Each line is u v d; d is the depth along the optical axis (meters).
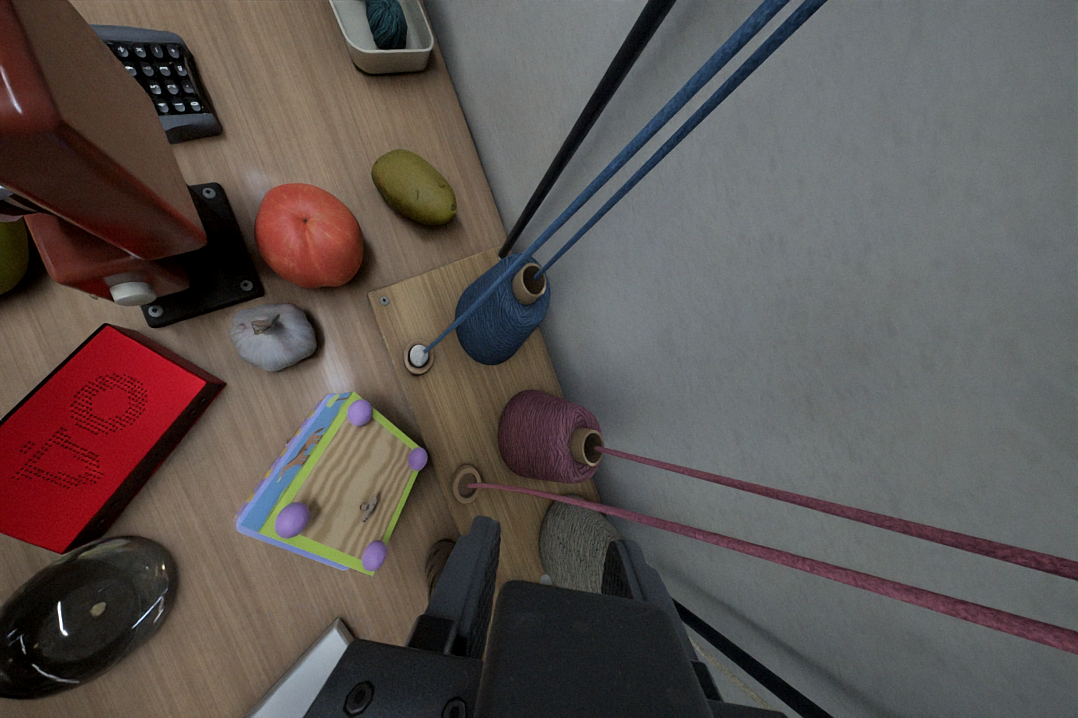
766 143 0.152
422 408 0.321
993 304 0.112
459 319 0.231
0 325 0.209
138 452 0.214
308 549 0.200
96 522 0.208
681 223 0.204
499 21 0.294
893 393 0.142
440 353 0.337
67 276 0.174
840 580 0.088
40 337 0.217
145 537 0.228
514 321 0.250
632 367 0.293
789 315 0.168
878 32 0.114
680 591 0.349
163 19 0.272
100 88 0.144
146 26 0.266
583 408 0.272
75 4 0.247
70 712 0.203
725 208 0.178
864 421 0.155
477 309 0.280
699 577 0.311
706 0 0.154
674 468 0.169
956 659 0.155
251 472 0.262
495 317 0.259
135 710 0.216
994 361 0.116
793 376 0.176
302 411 0.284
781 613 0.238
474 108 0.390
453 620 0.069
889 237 0.128
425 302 0.337
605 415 0.363
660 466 0.178
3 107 0.104
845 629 0.199
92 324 0.229
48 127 0.112
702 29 0.159
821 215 0.144
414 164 0.316
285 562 0.265
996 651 0.141
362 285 0.323
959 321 0.119
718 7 0.151
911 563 0.158
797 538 0.207
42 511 0.192
